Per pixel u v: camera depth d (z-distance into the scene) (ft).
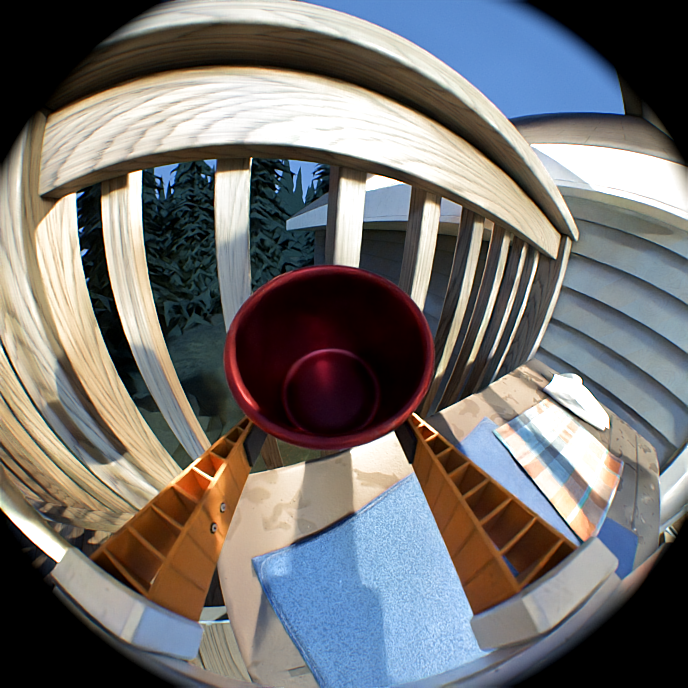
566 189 1.080
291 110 0.340
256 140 0.357
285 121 0.354
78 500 0.540
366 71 0.290
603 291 1.120
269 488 0.520
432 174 0.581
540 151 1.092
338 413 0.457
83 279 0.380
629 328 0.884
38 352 0.202
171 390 0.679
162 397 0.668
